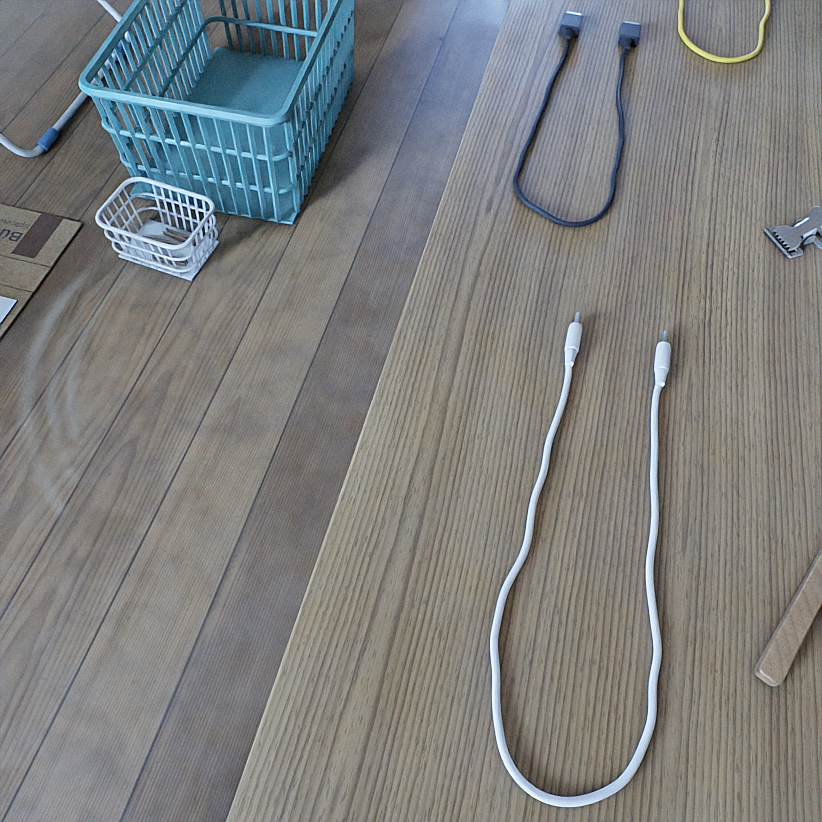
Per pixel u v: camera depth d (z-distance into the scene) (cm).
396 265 139.0
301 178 140.8
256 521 110.5
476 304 54.2
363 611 41.7
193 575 105.8
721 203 60.6
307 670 40.0
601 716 39.2
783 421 49.5
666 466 47.4
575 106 66.9
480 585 42.8
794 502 46.3
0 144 153.3
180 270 132.2
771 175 62.6
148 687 97.6
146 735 94.5
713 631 41.8
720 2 76.5
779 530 45.2
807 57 71.7
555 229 58.5
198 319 130.7
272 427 119.3
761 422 49.4
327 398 122.6
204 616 102.7
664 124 65.9
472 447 47.7
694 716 39.3
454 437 48.0
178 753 93.5
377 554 43.6
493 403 49.5
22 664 98.7
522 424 48.7
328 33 138.6
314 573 42.9
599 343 52.5
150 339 128.0
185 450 116.5
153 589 104.5
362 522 44.6
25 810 89.9
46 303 131.5
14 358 125.0
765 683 40.4
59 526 109.2
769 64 71.0
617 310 54.2
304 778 37.2
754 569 43.8
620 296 55.0
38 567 105.8
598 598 42.6
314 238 142.1
